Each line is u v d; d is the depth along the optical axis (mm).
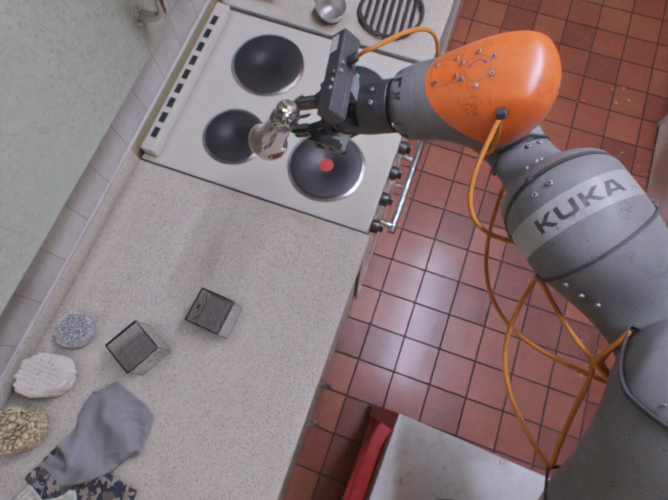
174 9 1092
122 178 1094
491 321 1925
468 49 552
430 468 961
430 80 570
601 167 468
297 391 979
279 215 1094
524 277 1980
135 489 921
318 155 1140
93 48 472
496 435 1798
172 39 1121
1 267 451
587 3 2396
